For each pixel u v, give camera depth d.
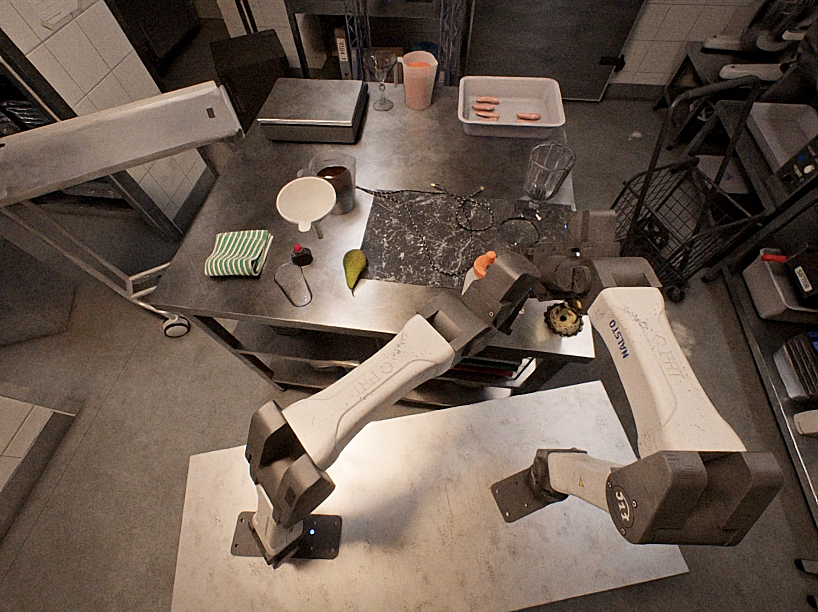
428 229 0.931
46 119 1.580
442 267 0.868
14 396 1.363
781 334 1.527
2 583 1.307
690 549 1.295
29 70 1.293
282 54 2.112
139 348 1.773
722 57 2.160
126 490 1.451
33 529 1.391
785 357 1.408
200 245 0.930
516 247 0.594
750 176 1.652
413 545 0.639
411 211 0.965
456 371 1.107
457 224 0.937
